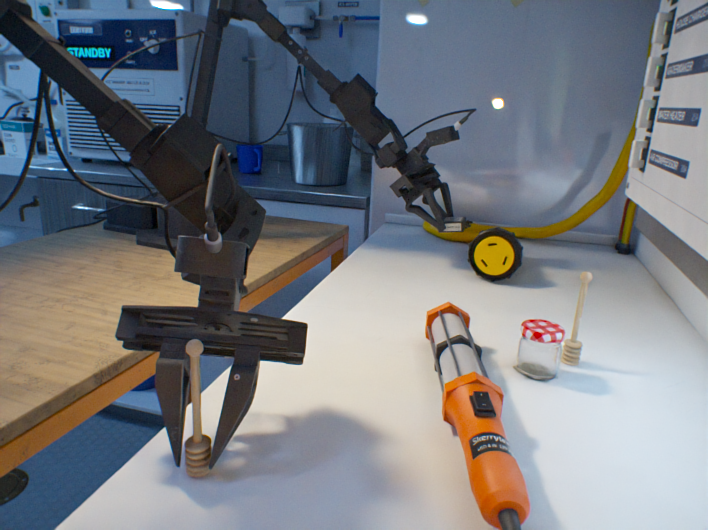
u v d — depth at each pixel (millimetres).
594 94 1107
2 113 2342
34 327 610
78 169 1619
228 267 359
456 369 489
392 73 1213
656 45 599
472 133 1197
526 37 1116
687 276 430
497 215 1229
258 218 481
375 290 816
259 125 2032
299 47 908
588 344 661
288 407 502
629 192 642
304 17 1769
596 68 1094
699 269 407
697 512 391
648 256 975
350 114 944
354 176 1706
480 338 665
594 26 1075
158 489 392
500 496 346
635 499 402
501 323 713
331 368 577
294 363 458
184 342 420
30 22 417
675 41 528
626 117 1101
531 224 1212
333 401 514
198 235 964
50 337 587
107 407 1933
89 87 424
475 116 1186
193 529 358
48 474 1622
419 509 383
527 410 513
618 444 466
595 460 444
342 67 1885
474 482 370
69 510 1488
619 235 1102
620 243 1079
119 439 1797
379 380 556
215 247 351
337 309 737
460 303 778
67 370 521
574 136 1139
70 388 491
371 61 1850
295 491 396
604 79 1095
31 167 1644
